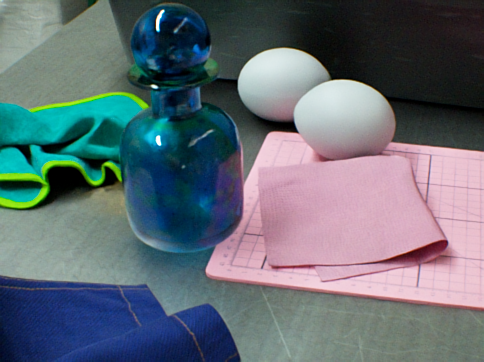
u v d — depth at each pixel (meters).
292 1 0.826
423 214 0.635
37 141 0.735
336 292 0.595
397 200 0.652
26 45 2.649
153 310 0.574
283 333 0.560
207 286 0.604
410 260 0.622
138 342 0.472
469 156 0.758
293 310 0.581
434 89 0.839
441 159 0.754
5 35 2.653
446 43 0.808
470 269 0.614
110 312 0.568
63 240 0.652
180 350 0.474
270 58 0.790
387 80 0.847
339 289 0.596
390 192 0.658
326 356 0.541
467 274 0.609
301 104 0.735
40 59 0.960
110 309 0.570
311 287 0.598
